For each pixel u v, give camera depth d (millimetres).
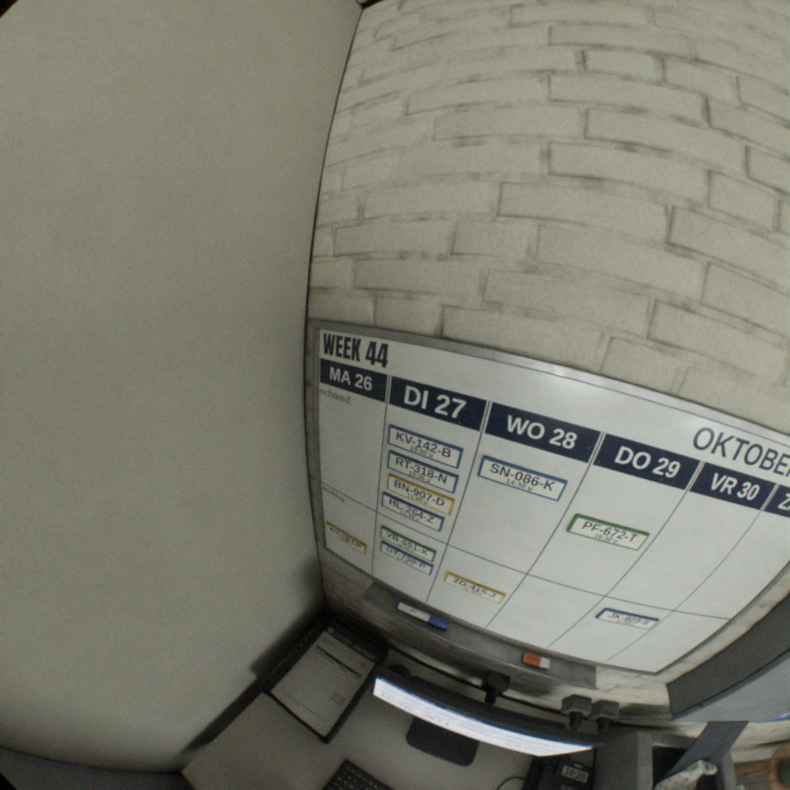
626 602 277
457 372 333
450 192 285
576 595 320
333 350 422
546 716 414
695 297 185
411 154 289
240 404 375
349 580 654
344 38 231
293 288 410
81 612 131
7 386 84
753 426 158
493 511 357
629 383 234
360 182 336
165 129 138
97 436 181
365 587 620
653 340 224
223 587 378
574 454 285
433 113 256
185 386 283
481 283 305
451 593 447
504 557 368
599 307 245
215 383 326
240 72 160
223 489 369
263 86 196
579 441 278
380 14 202
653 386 232
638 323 227
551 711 448
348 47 249
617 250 217
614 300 235
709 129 105
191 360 283
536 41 150
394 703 413
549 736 214
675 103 111
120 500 209
